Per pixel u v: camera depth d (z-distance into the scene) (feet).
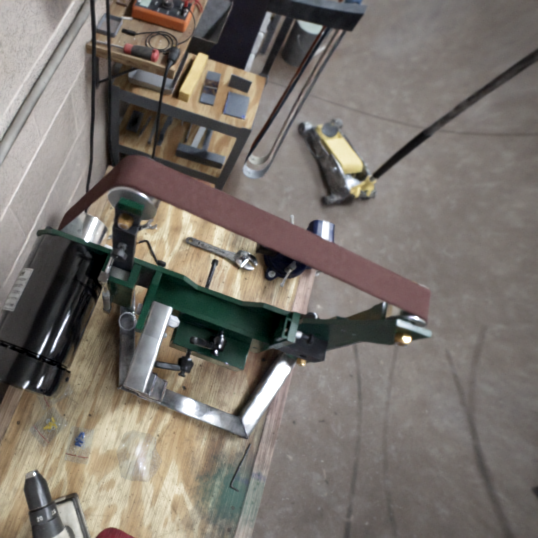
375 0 8.299
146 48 3.259
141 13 3.419
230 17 4.806
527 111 7.459
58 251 2.178
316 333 2.169
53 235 2.223
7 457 2.700
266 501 5.353
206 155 4.943
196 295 2.232
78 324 2.195
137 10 3.406
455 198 6.964
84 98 3.838
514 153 7.224
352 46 7.992
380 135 7.345
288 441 5.607
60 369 2.087
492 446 5.720
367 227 6.722
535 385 6.009
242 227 1.626
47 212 3.957
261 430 2.820
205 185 1.641
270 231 1.648
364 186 6.238
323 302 6.271
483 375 6.014
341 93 7.624
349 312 6.237
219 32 4.354
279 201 6.804
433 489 5.500
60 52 2.769
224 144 5.154
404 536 5.313
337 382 5.890
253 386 2.913
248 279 3.170
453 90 7.653
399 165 7.151
